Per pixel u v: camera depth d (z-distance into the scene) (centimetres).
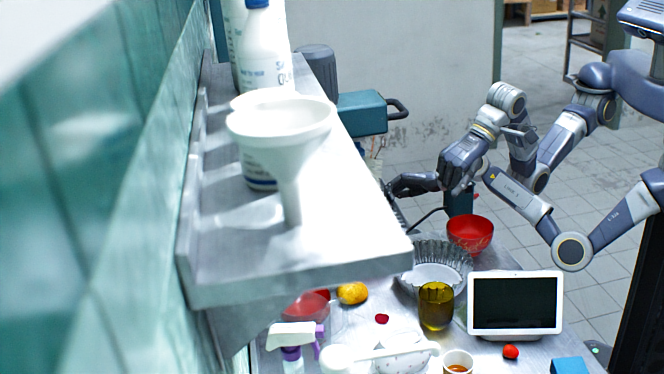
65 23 27.0
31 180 19.0
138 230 34.2
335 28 337.5
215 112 86.3
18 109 18.6
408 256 48.6
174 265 44.6
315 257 48.4
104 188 28.2
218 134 77.5
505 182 123.0
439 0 340.1
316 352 84.8
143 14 47.0
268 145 44.9
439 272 132.3
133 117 37.5
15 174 17.7
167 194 47.0
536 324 105.9
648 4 109.0
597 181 339.7
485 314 107.4
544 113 450.9
